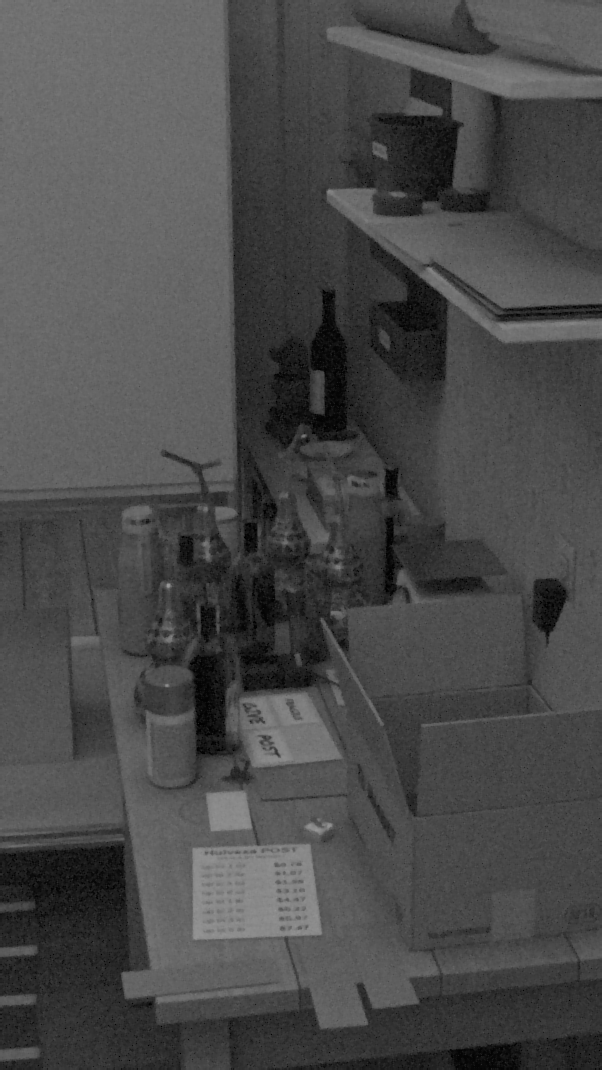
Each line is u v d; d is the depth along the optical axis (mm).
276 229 3756
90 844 3244
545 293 1805
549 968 1843
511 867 1853
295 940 1884
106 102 2796
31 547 5379
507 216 2418
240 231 3749
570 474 2344
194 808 2170
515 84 1673
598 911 1894
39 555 5310
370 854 2018
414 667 2096
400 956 1854
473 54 2014
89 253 2871
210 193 2863
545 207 2381
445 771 1793
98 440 2977
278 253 3774
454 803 1812
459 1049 2952
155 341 2933
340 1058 1889
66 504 3024
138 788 2221
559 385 2368
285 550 2731
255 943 1879
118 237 2868
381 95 3374
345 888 1986
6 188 2821
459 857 1836
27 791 3351
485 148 2662
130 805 2178
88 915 3363
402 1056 2610
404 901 1866
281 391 3672
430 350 2977
